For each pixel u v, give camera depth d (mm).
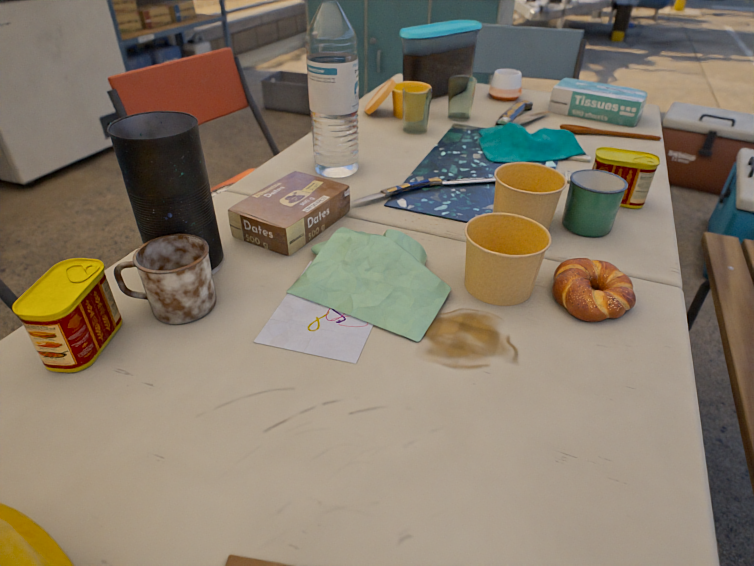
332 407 524
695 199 2600
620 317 650
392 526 424
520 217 689
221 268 721
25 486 447
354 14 2931
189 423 504
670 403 537
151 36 3151
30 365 564
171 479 455
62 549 404
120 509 431
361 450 483
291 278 705
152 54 3340
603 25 6646
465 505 440
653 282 715
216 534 416
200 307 622
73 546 406
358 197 907
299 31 5812
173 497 441
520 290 651
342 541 413
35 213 2356
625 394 546
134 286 684
